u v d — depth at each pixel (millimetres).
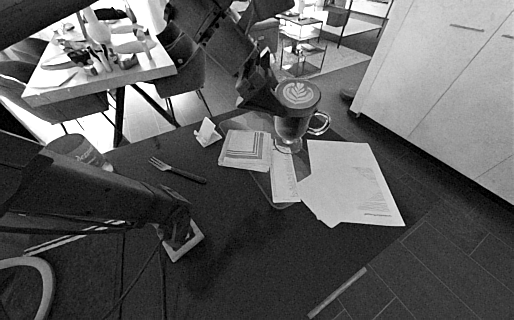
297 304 356
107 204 222
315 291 369
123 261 409
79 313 348
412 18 1425
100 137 2026
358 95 2057
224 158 583
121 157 615
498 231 1313
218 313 349
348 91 2440
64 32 1955
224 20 227
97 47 1244
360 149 626
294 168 573
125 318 346
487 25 1139
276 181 541
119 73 1355
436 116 1527
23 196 157
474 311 1028
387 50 1650
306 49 2761
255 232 447
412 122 1697
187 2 208
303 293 367
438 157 1625
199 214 480
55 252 419
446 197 1495
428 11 1336
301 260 406
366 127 2085
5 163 129
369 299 1069
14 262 387
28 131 147
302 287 374
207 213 481
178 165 589
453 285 1108
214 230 452
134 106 2422
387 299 1068
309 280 382
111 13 2391
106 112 2339
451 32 1279
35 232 168
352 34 3639
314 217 471
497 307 1038
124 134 2055
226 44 235
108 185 215
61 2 129
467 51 1249
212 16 219
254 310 351
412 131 1731
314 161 590
